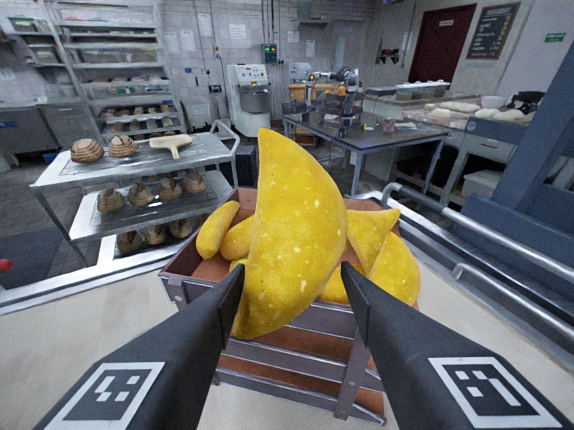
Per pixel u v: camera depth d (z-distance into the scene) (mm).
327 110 2271
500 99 2671
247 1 4420
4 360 504
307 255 129
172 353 73
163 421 59
